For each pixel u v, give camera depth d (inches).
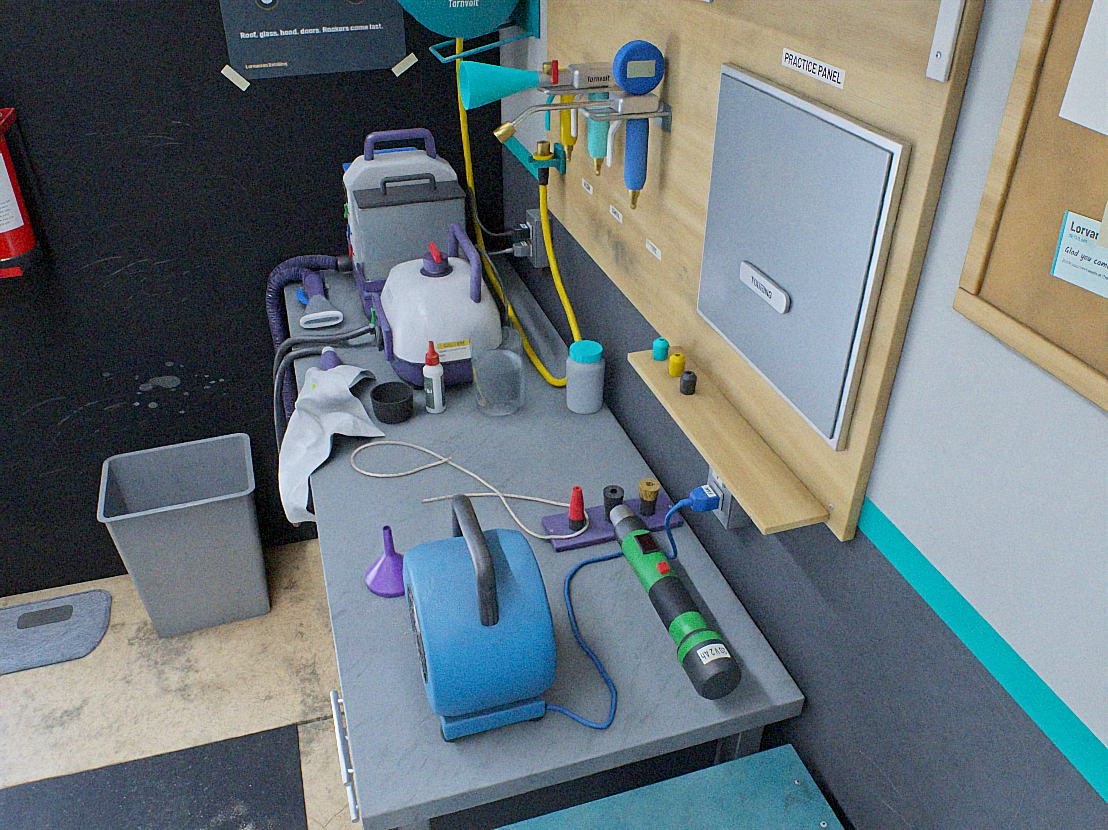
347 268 86.49
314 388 64.71
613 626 49.61
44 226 80.02
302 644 94.42
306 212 86.97
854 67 33.13
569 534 55.44
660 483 62.25
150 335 88.71
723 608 50.79
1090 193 24.38
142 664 91.74
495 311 69.70
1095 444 26.22
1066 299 25.84
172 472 95.01
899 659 37.88
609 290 65.82
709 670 41.80
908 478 35.35
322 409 65.72
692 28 44.98
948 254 31.03
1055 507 28.14
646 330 60.05
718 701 45.26
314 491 59.67
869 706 40.76
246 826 76.38
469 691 39.59
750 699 45.36
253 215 85.52
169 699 88.01
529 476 61.22
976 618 32.68
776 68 38.24
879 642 39.17
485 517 57.51
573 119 55.19
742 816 40.48
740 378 46.49
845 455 38.20
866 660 40.42
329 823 76.98
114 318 86.64
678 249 51.25
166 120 78.52
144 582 89.56
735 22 40.84
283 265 87.05
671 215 51.39
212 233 85.22
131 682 89.71
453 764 42.06
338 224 88.62
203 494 97.54
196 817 76.99
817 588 43.70
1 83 72.81
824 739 45.37
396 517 57.45
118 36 73.75
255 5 75.72
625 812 40.66
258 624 96.76
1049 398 27.68
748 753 48.99
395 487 60.10
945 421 32.66
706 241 46.25
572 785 47.04
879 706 39.94
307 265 87.06
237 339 91.84
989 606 31.89
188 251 85.42
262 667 91.69
